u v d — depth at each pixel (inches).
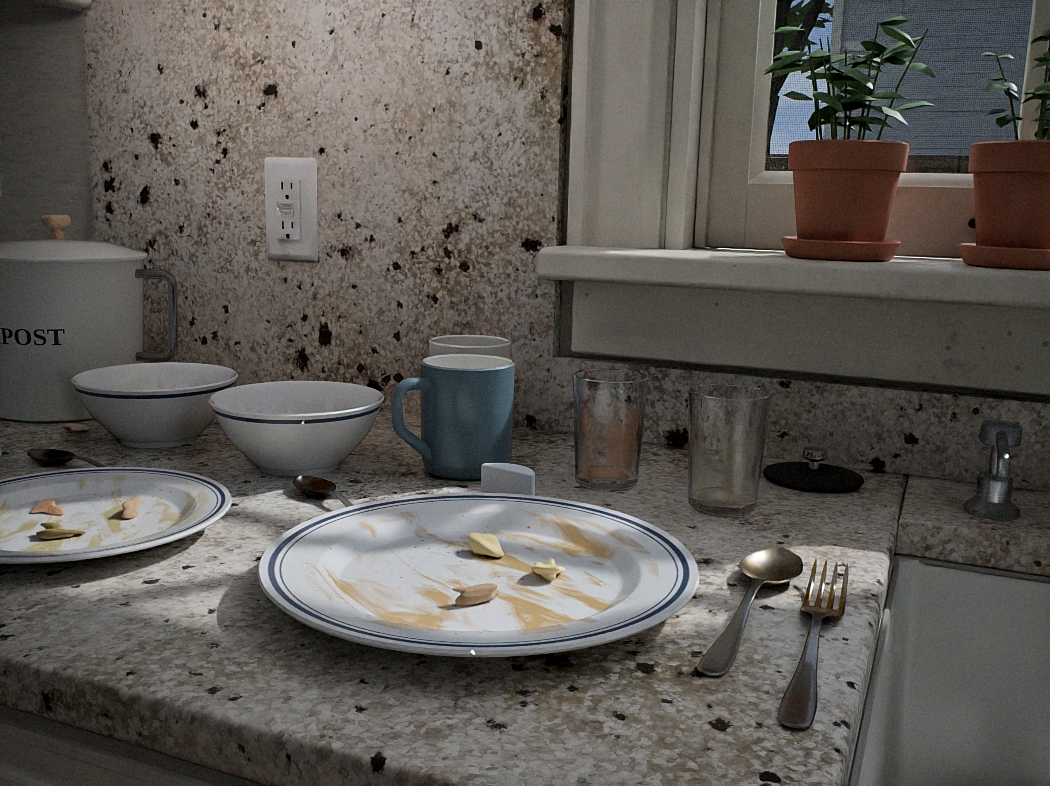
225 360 47.89
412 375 43.93
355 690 19.69
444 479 34.31
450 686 19.95
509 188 40.66
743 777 17.07
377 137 42.65
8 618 22.53
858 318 36.31
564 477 34.93
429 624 22.03
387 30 41.62
